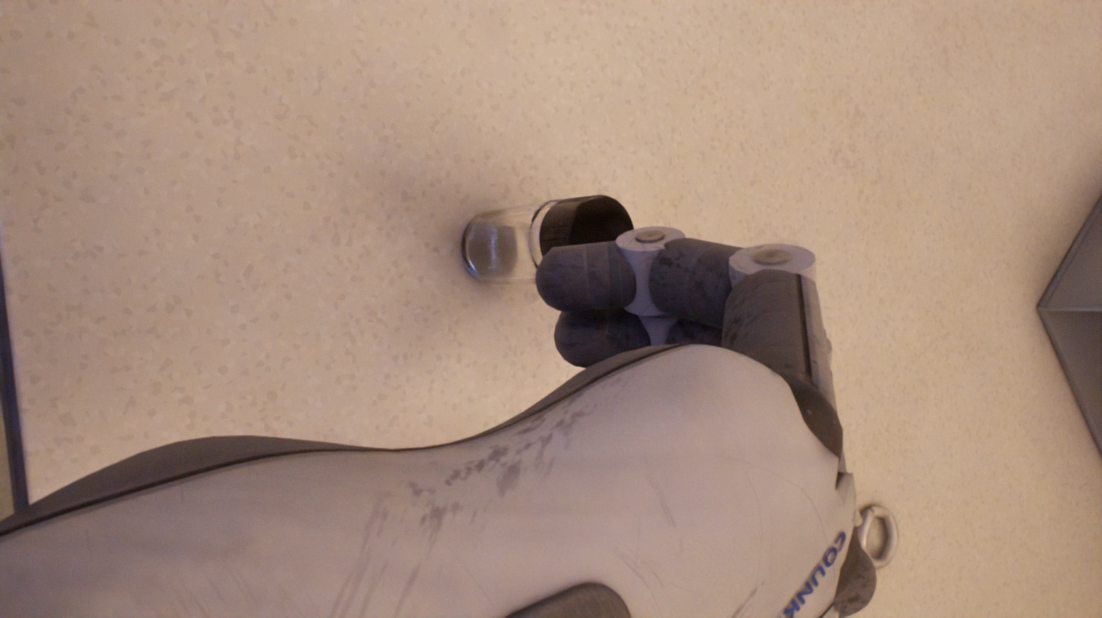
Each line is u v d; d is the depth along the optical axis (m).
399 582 0.071
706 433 0.085
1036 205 0.440
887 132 0.368
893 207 0.371
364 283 0.235
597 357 0.156
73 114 0.196
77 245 0.196
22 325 0.190
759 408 0.089
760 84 0.323
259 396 0.220
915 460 0.382
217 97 0.213
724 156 0.313
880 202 0.366
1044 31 0.443
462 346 0.253
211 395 0.213
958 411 0.402
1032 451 0.440
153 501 0.071
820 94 0.343
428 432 0.247
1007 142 0.423
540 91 0.267
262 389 0.220
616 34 0.284
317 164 0.228
